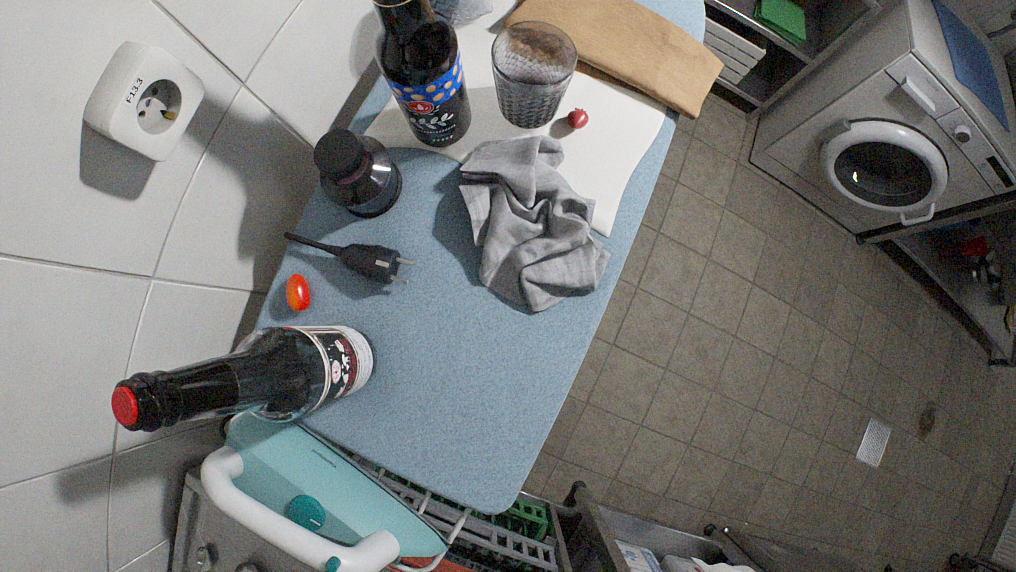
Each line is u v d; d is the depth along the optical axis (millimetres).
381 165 374
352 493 383
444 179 436
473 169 407
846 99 785
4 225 127
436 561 425
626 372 1296
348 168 331
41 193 151
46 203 158
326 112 463
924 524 1240
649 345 1301
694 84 439
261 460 359
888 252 1330
